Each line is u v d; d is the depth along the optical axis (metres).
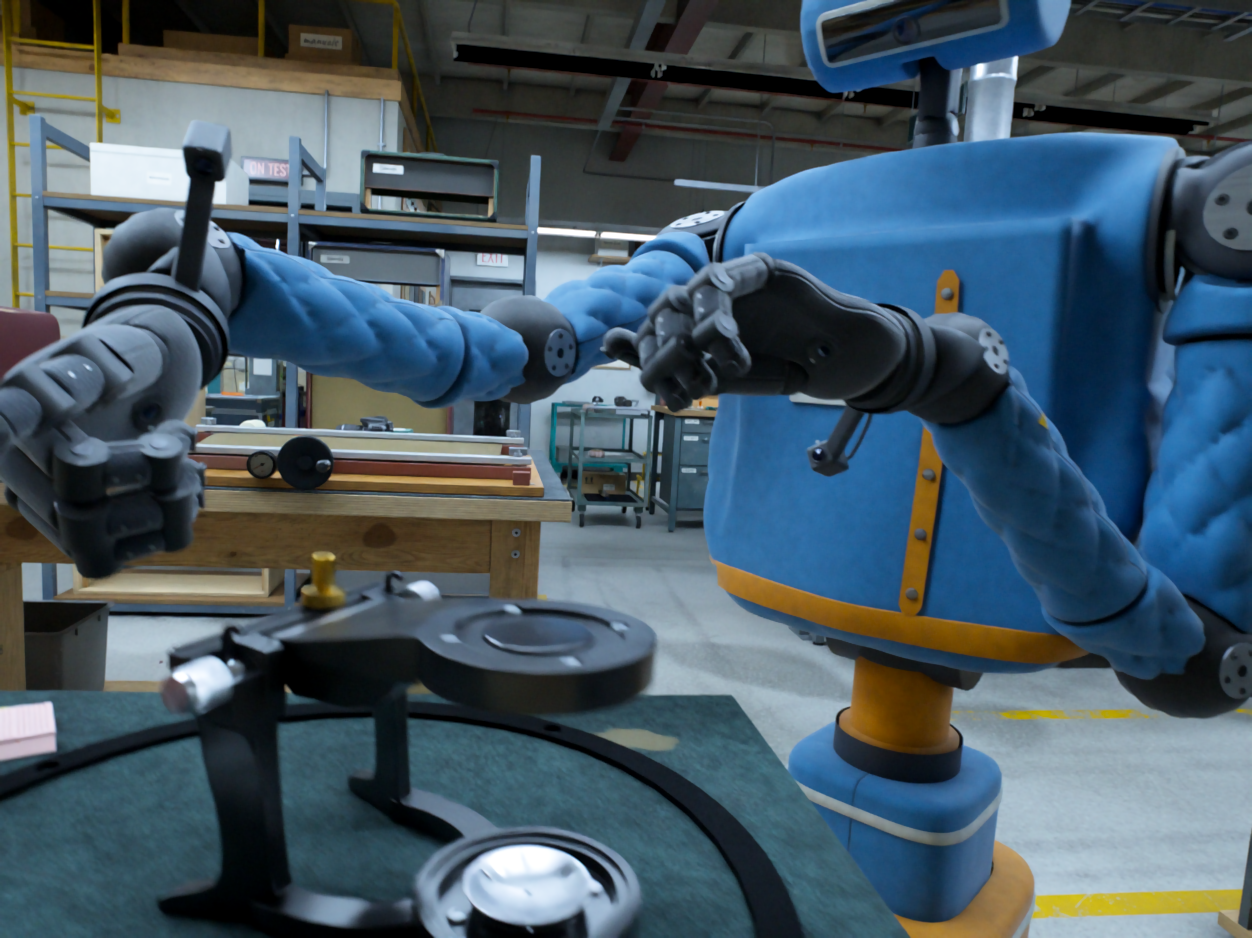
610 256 8.358
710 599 4.142
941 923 0.757
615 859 0.270
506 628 0.245
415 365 0.573
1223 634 0.562
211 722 0.234
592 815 0.318
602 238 8.345
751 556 0.812
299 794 0.322
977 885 0.809
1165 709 0.587
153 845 0.282
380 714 0.309
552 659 0.219
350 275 3.380
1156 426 0.645
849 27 0.713
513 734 0.388
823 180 0.782
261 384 7.159
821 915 0.263
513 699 0.210
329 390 3.421
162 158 3.194
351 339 0.526
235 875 0.245
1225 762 2.490
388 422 2.070
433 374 0.594
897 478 0.700
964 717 2.749
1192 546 0.576
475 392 0.629
